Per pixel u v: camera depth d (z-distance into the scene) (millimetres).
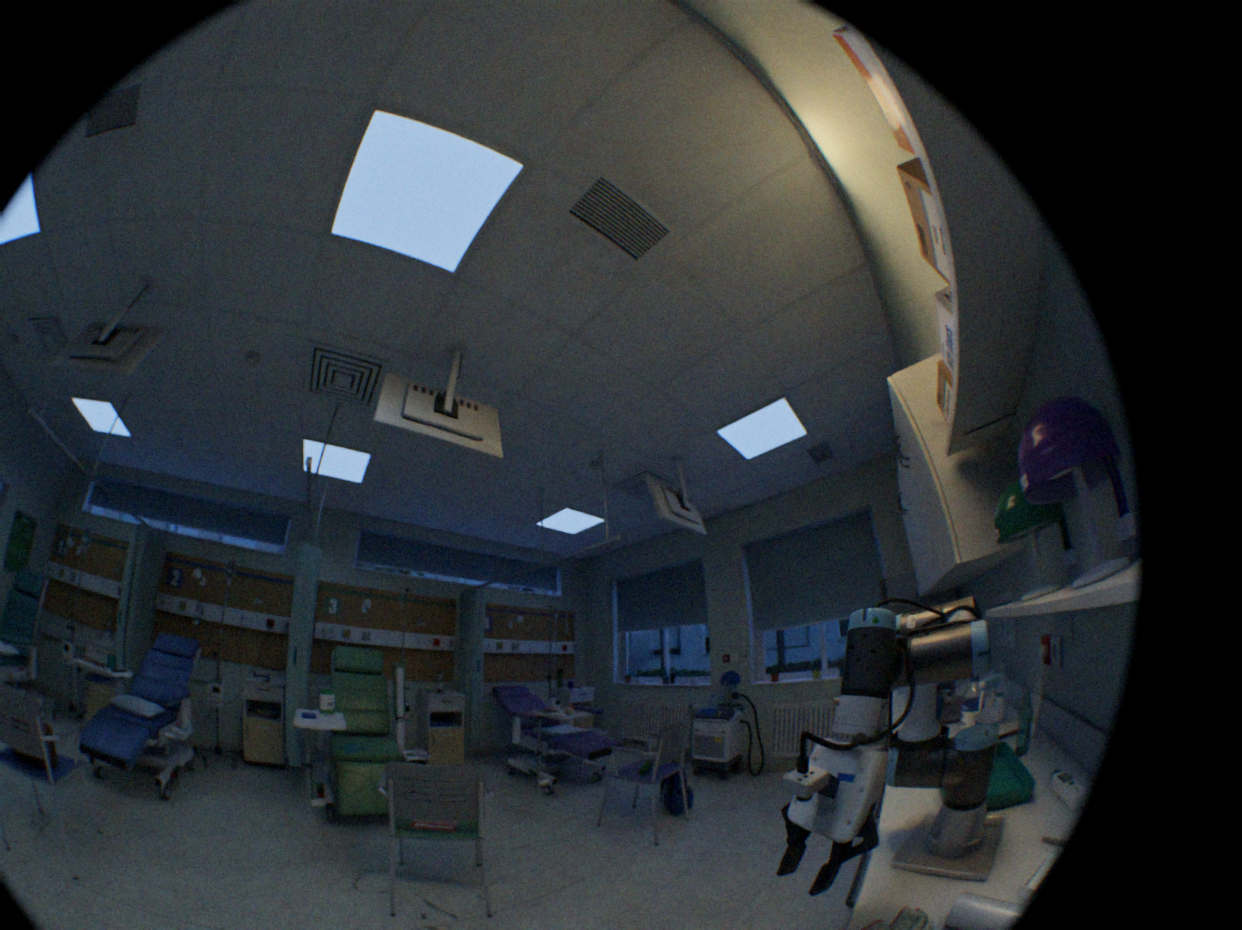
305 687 2200
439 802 1195
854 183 325
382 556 3881
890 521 1927
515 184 782
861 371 1292
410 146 595
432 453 2610
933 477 539
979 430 326
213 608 2590
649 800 2347
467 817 1221
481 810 1241
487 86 402
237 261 852
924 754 237
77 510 1704
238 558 2907
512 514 3783
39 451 1028
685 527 2412
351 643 3383
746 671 2978
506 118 527
